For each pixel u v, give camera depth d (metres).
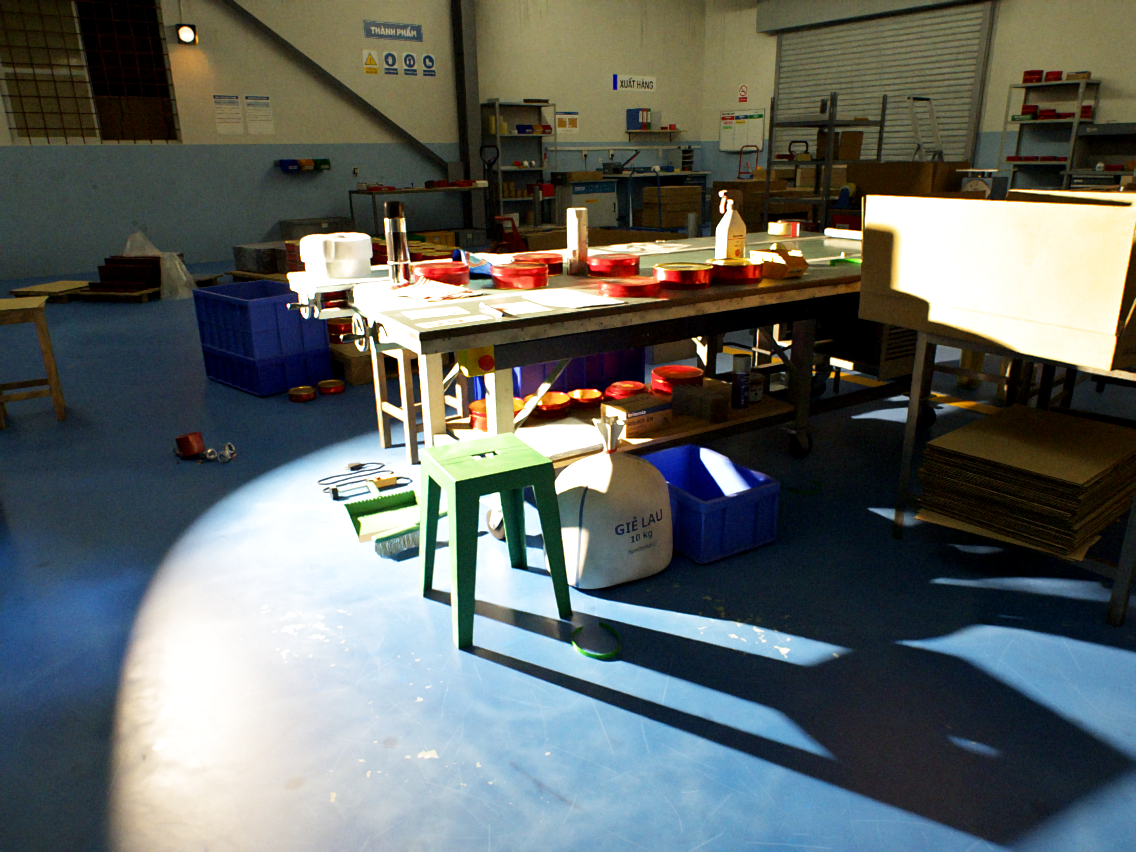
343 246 2.555
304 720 1.693
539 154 11.756
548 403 3.006
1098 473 1.987
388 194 10.514
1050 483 1.987
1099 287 1.742
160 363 4.710
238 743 1.629
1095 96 9.023
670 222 10.418
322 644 1.956
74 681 1.833
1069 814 1.420
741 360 2.854
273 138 9.480
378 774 1.541
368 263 2.658
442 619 2.053
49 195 8.287
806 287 2.373
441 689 1.783
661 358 3.497
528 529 2.538
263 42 9.163
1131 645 1.896
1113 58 8.824
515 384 3.096
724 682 1.790
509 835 1.397
